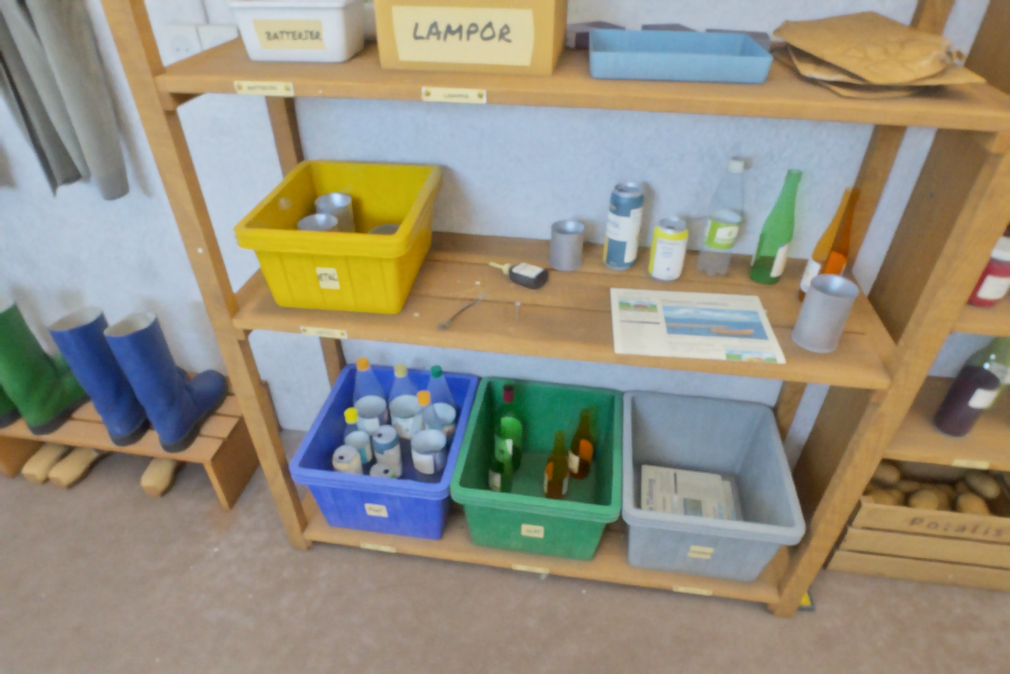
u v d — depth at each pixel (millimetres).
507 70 848
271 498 1664
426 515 1402
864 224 1182
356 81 821
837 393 1417
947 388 1366
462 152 1262
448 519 1527
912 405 1321
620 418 1476
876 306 1265
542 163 1250
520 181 1281
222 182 1392
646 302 1138
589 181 1258
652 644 1341
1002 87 914
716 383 1519
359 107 1238
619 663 1308
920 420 1284
